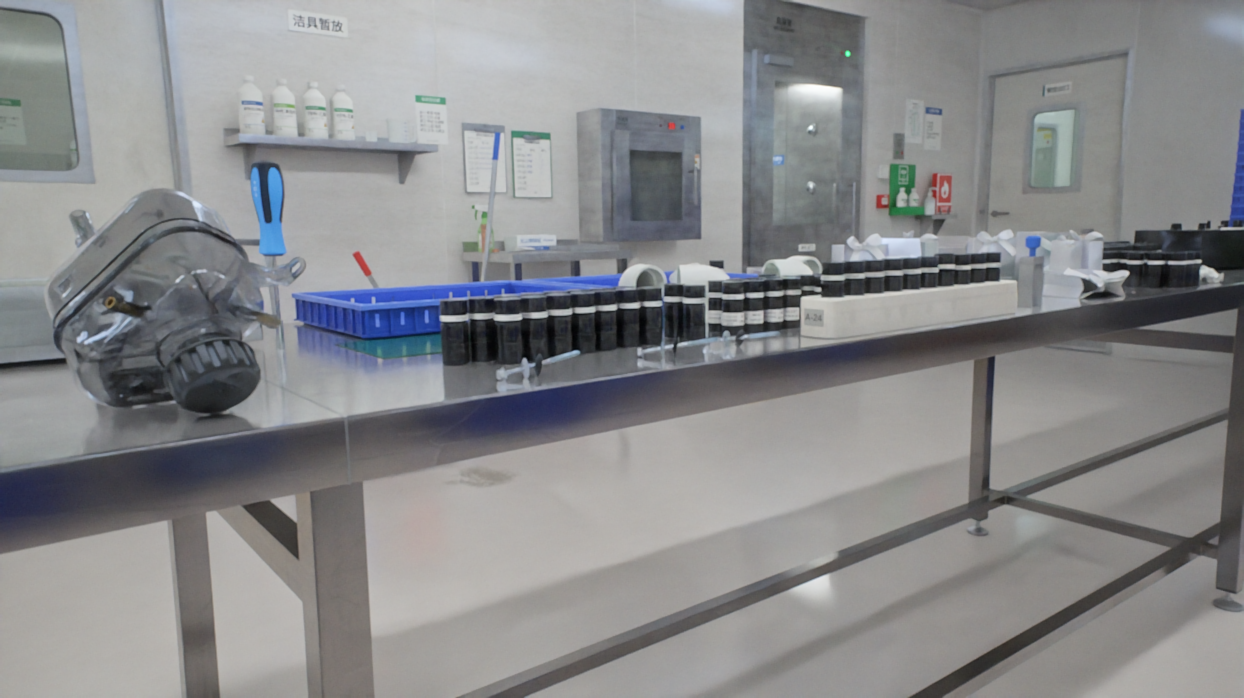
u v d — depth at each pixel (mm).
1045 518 2770
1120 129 5883
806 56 5420
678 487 3138
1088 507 2872
